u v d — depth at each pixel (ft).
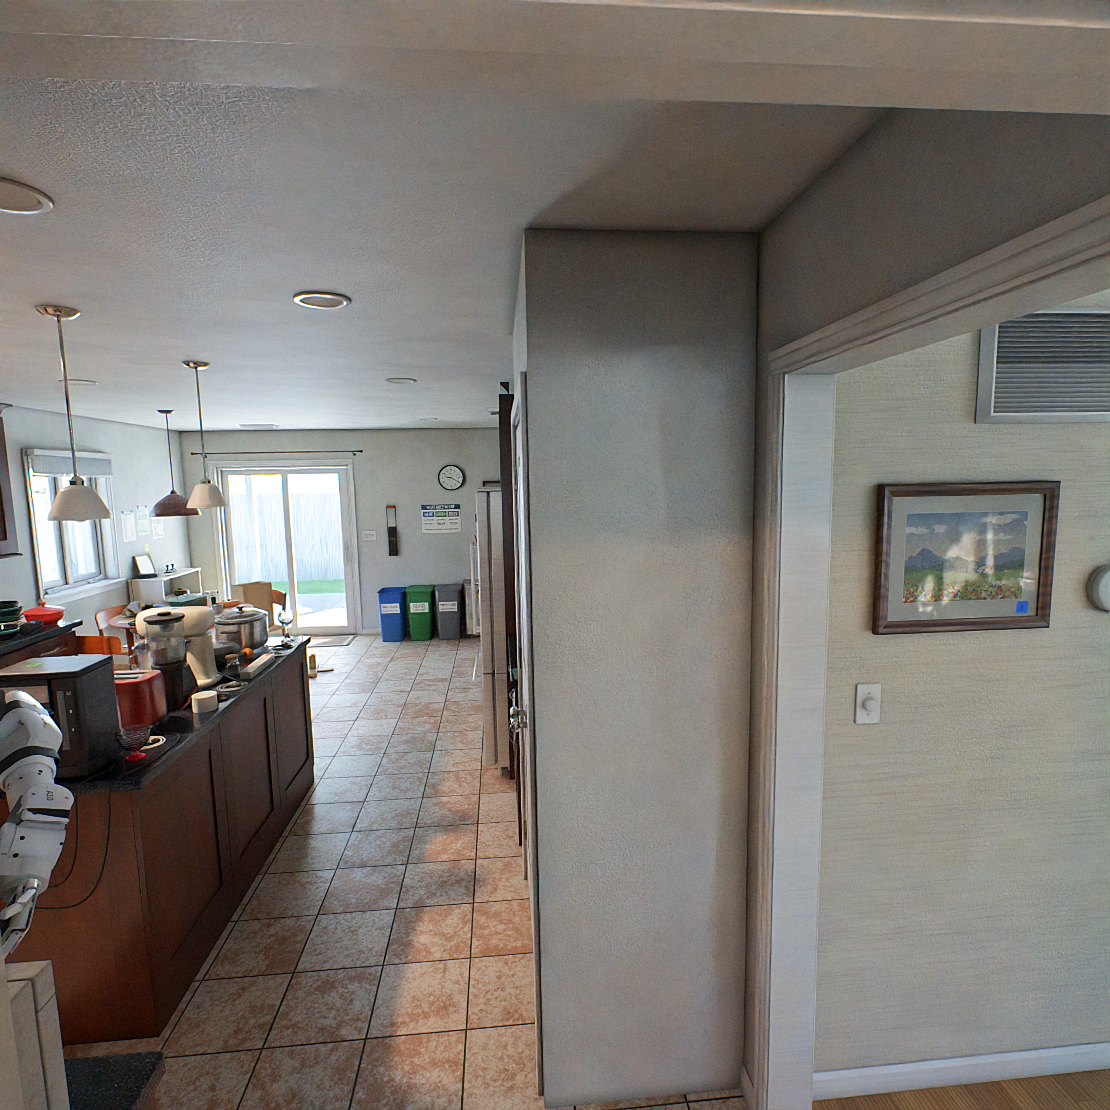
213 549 24.738
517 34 0.876
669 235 5.360
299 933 8.723
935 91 1.088
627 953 6.112
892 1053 6.324
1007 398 5.564
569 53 0.917
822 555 5.231
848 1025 6.239
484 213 4.938
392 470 25.001
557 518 5.556
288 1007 7.495
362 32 0.866
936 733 5.952
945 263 3.217
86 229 5.103
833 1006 6.199
